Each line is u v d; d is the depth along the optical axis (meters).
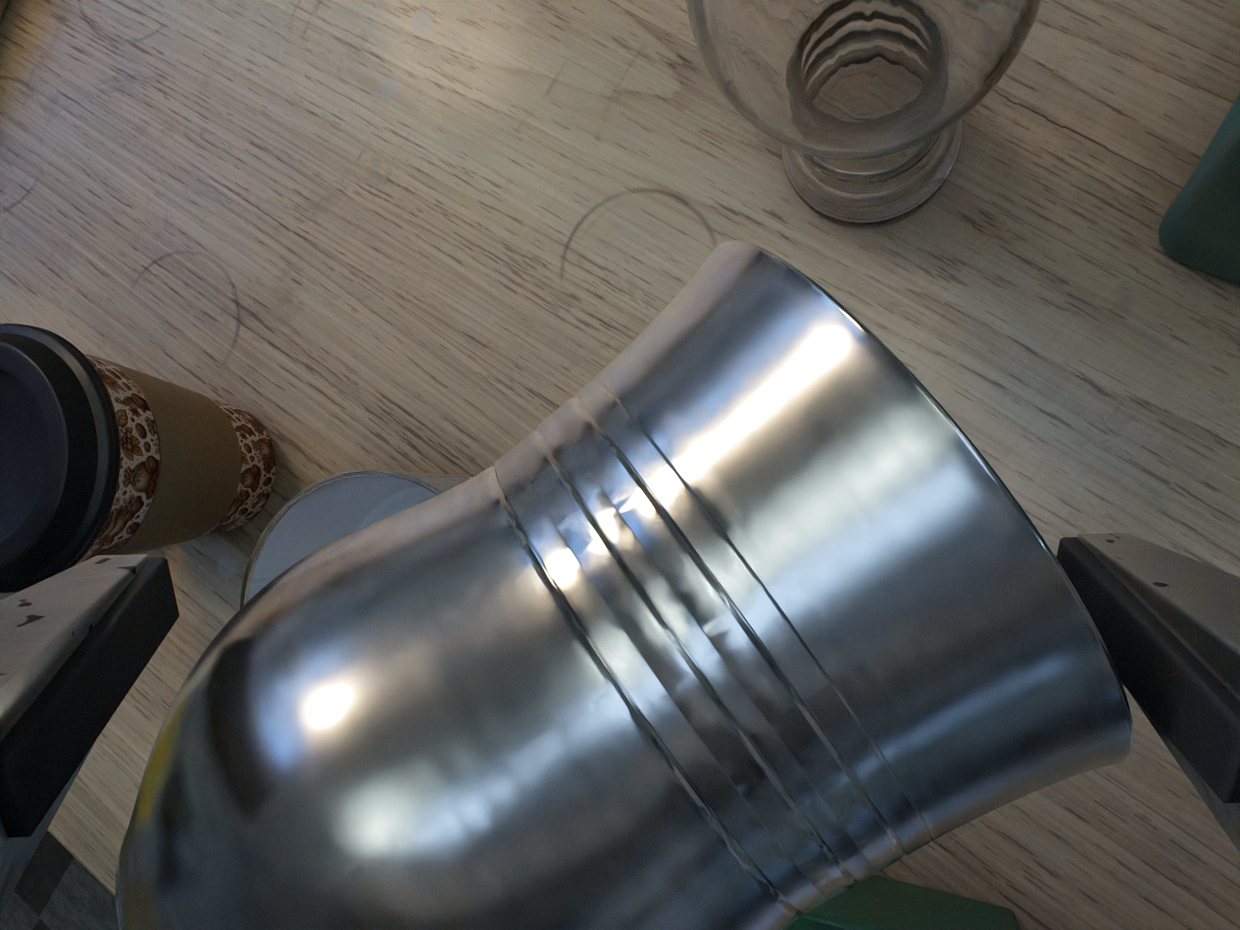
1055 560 0.078
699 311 0.097
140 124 0.428
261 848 0.082
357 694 0.085
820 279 0.344
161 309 0.422
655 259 0.361
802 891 0.091
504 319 0.377
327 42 0.403
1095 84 0.322
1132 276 0.317
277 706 0.087
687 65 0.360
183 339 0.418
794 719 0.082
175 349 0.419
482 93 0.383
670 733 0.083
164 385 0.350
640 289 0.362
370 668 0.086
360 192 0.397
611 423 0.094
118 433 0.299
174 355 0.419
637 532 0.086
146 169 0.426
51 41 0.443
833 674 0.082
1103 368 0.318
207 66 0.419
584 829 0.082
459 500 0.102
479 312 0.380
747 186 0.353
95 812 0.423
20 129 0.446
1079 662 0.081
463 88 0.385
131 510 0.318
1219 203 0.261
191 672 0.101
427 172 0.388
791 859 0.087
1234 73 0.310
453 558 0.093
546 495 0.093
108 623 0.091
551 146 0.374
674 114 0.361
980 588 0.079
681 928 0.086
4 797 0.075
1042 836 0.319
